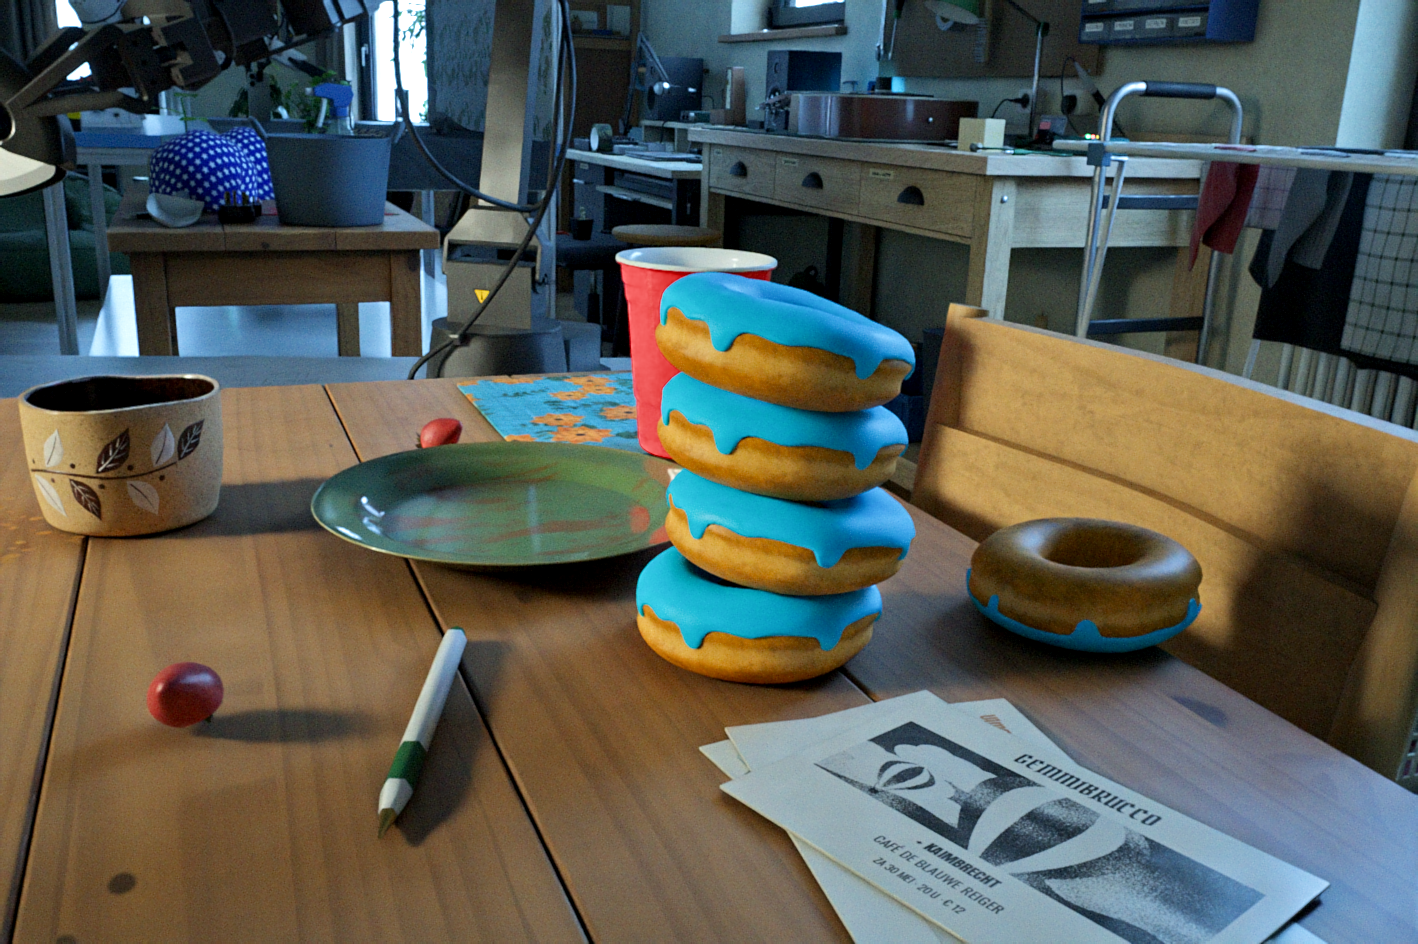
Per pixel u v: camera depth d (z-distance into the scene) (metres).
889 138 3.089
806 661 0.469
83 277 5.577
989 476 0.786
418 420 0.845
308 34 0.872
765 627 0.464
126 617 0.519
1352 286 1.967
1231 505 0.638
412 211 8.502
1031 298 3.490
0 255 5.393
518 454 0.709
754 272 0.726
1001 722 0.453
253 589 0.552
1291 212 1.909
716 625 0.467
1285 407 0.599
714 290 0.446
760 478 0.455
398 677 0.475
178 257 1.808
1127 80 3.075
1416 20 2.521
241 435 0.793
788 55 4.073
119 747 0.418
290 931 0.330
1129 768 0.429
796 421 0.452
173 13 0.782
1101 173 2.532
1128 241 2.735
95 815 0.379
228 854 0.362
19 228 5.663
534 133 3.700
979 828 0.383
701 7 5.513
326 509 0.599
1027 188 2.602
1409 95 2.568
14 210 5.771
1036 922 0.339
